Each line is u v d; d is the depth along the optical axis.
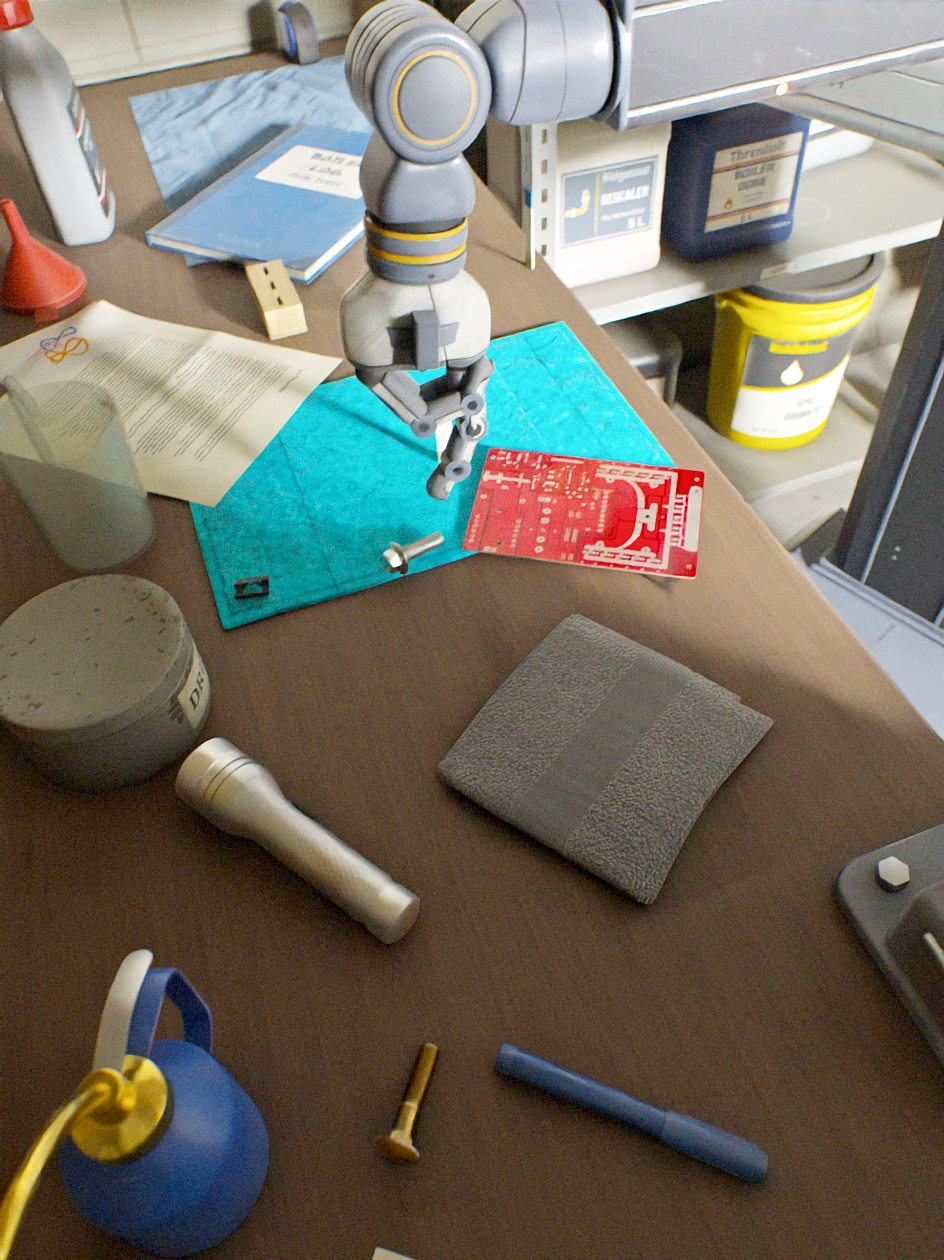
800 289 1.713
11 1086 0.508
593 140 1.349
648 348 1.702
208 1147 0.412
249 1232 0.459
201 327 0.959
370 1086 0.498
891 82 0.840
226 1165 0.417
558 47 0.488
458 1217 0.458
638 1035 0.506
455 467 0.668
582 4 0.487
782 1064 0.493
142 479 0.812
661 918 0.546
